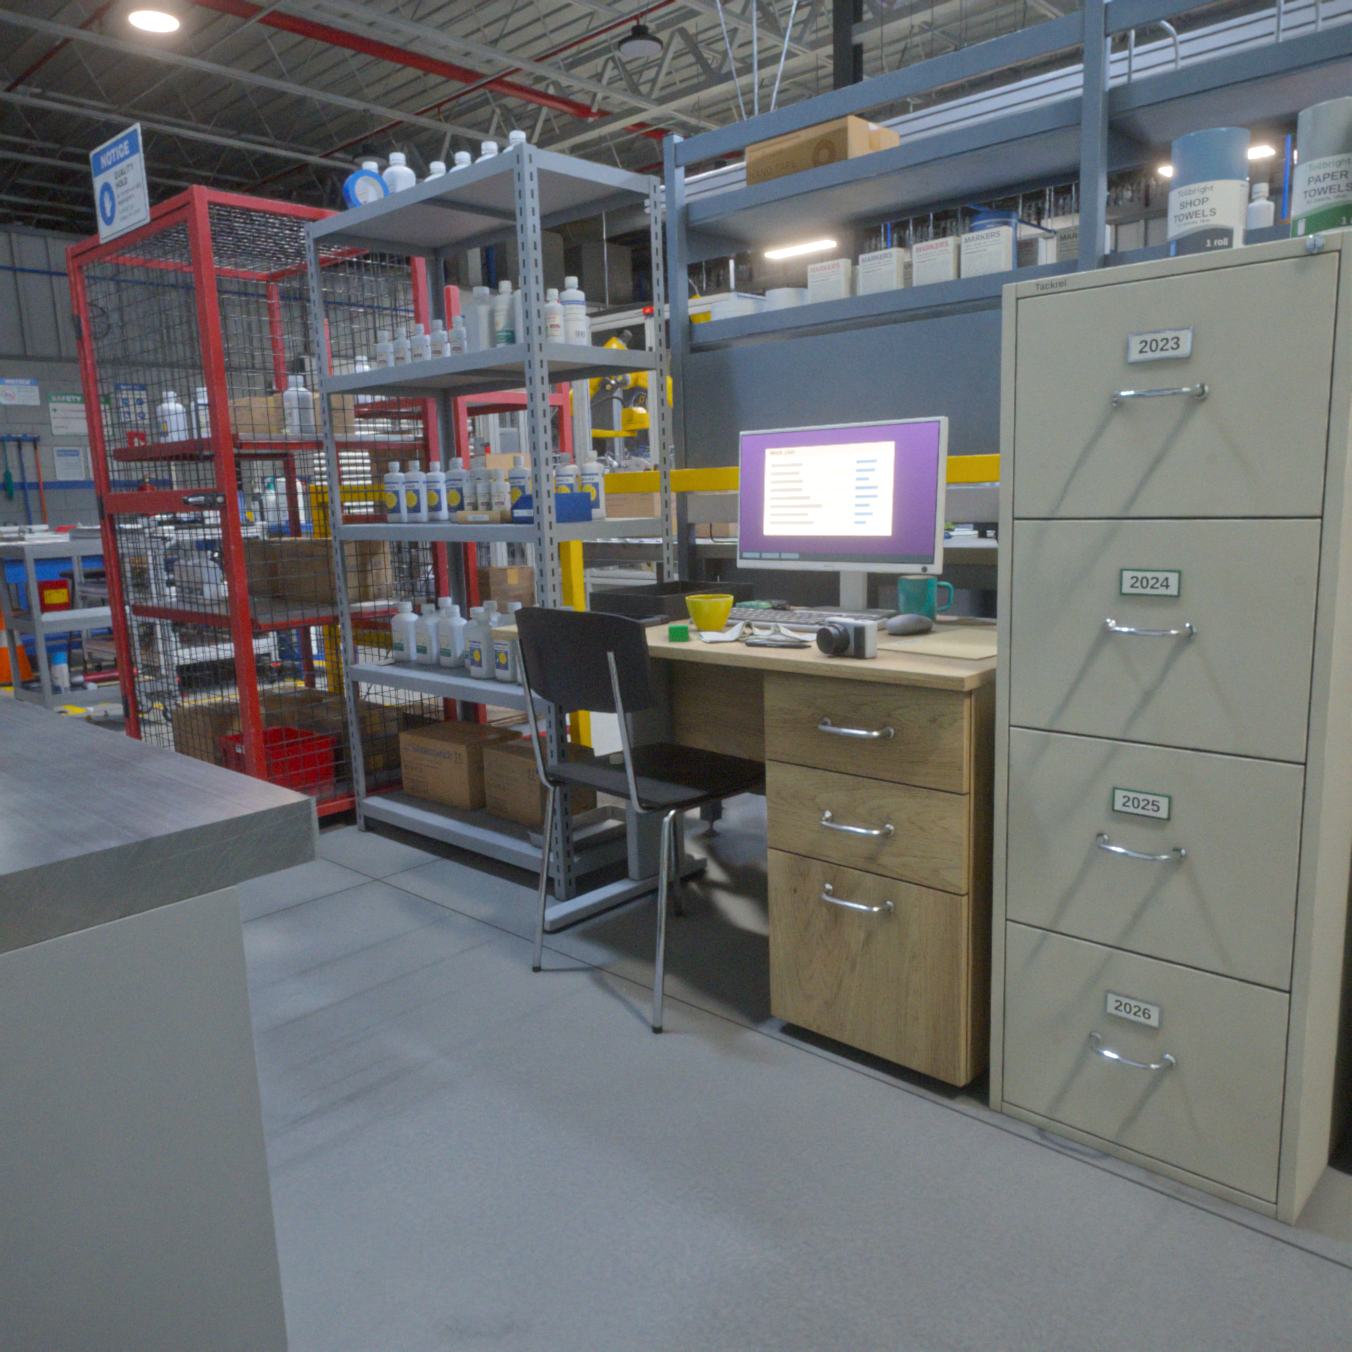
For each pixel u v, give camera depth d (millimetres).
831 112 2619
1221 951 1534
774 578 3064
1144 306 1474
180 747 3901
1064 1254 1486
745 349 2900
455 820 3217
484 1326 1394
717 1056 2032
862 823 1899
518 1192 1658
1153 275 1461
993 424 2459
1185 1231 1523
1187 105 2151
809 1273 1468
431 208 2912
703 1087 1930
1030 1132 1764
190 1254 484
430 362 2860
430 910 2795
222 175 16154
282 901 2894
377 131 12410
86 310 3662
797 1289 1439
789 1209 1598
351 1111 1893
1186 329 1441
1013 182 2674
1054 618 1627
